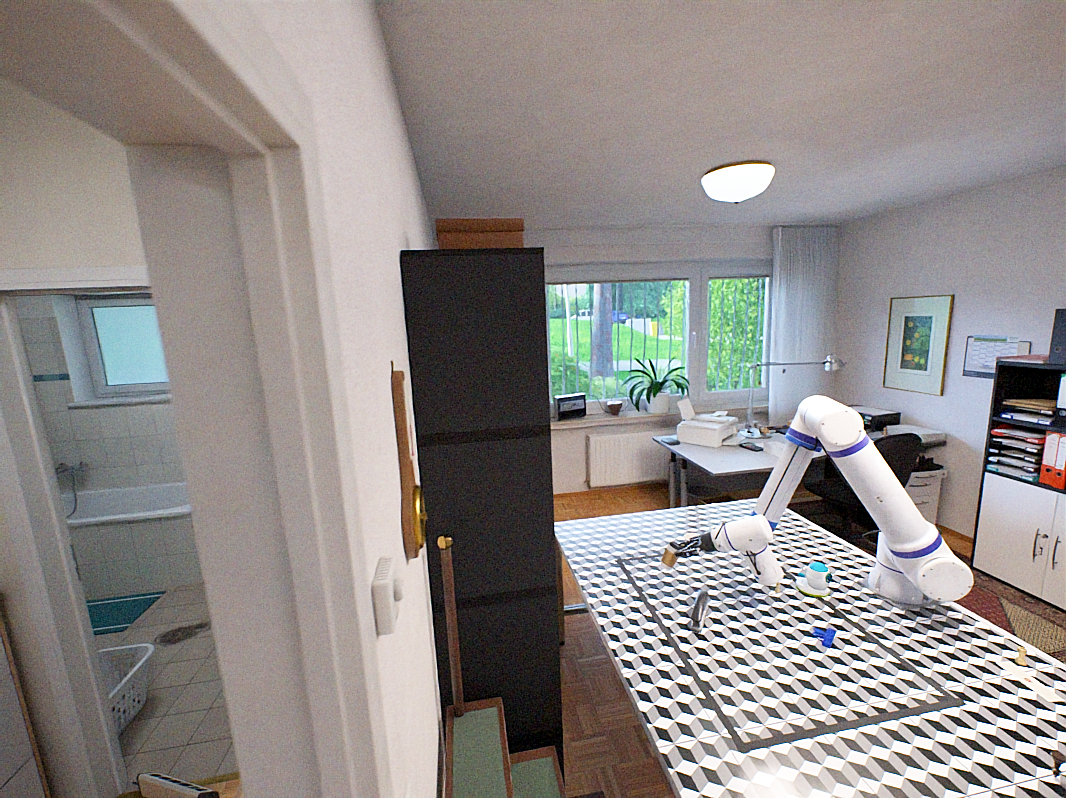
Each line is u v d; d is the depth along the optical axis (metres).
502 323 1.340
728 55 1.449
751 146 2.273
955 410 3.590
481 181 2.648
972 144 2.390
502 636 1.506
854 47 1.436
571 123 1.907
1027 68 1.618
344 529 0.485
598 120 1.890
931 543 1.522
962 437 3.554
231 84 0.310
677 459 3.981
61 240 1.485
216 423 0.447
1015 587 2.930
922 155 2.535
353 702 0.519
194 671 2.561
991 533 3.041
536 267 1.330
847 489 3.361
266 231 0.417
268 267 0.422
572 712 2.186
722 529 1.746
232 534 0.467
